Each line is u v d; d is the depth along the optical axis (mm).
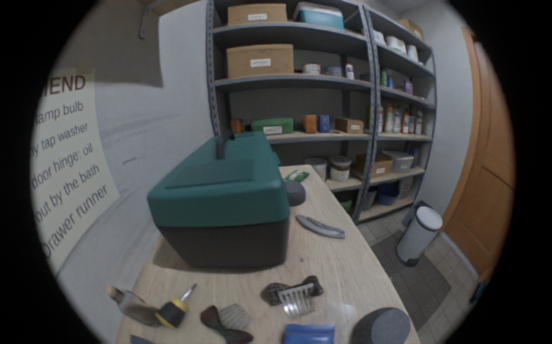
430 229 543
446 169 763
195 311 126
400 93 719
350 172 1190
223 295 160
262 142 320
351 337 81
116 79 131
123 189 180
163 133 328
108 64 96
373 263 180
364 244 223
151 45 196
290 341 87
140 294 118
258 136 387
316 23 594
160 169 313
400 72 943
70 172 60
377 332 61
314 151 1288
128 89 173
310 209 343
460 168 576
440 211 818
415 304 360
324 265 202
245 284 181
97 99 100
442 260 511
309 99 1098
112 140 153
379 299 118
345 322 105
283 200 157
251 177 164
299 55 937
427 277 483
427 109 901
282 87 1020
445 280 339
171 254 219
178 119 408
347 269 185
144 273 161
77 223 61
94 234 90
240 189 148
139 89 208
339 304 133
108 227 125
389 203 1231
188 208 146
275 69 698
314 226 281
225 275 194
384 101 1116
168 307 103
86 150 92
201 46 511
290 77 680
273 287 163
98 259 80
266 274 198
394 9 554
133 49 144
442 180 821
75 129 65
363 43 617
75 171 70
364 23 505
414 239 660
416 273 574
